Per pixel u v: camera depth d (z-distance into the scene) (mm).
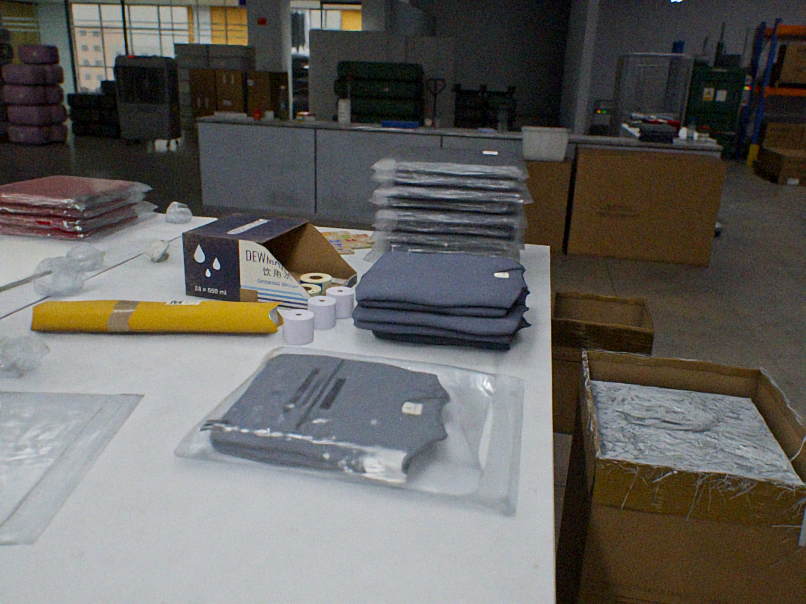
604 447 1601
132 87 11260
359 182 6514
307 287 1701
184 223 2458
